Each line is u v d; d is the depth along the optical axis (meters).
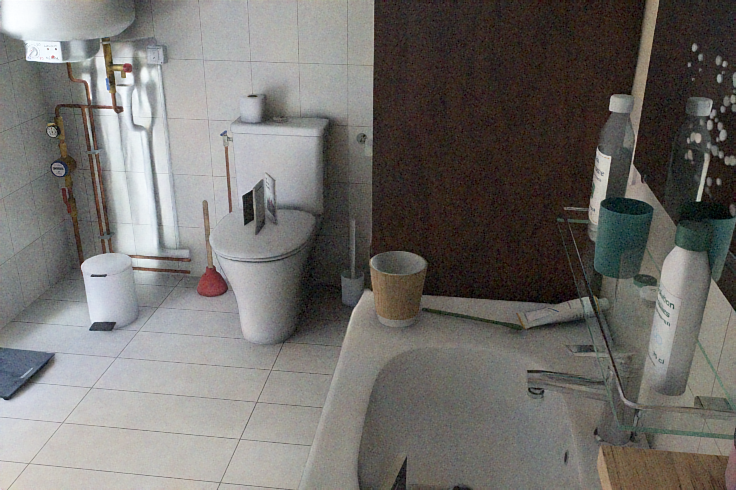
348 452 0.978
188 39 2.935
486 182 1.333
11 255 2.955
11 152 2.914
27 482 2.117
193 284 3.299
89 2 2.473
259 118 2.883
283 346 2.819
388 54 1.264
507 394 1.234
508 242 1.375
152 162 3.170
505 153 1.307
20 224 3.004
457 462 1.165
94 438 2.302
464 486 1.091
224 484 2.118
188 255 3.281
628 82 1.232
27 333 2.888
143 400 2.489
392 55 1.264
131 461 2.205
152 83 3.028
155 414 2.418
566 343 1.242
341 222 3.170
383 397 1.185
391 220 1.387
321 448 0.985
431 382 1.251
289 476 2.152
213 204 3.214
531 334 1.269
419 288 1.264
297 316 2.910
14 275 2.983
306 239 2.667
